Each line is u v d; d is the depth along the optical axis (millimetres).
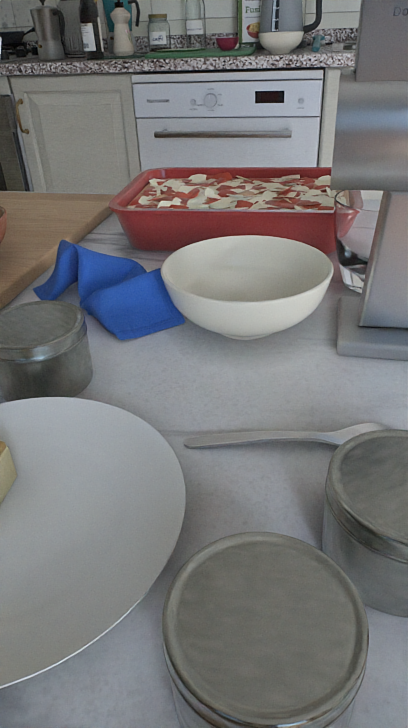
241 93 1627
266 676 181
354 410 383
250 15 1925
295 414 382
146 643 246
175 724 217
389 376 417
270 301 404
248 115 1656
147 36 2135
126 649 244
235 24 2064
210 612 201
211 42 2098
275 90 1602
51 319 407
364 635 191
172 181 750
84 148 1870
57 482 325
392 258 416
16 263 598
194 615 201
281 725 168
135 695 227
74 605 249
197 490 324
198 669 184
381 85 344
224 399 400
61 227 698
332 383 412
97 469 333
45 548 284
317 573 214
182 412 389
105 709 223
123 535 284
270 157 1713
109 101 1769
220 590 209
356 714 217
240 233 619
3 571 274
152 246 651
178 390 412
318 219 591
